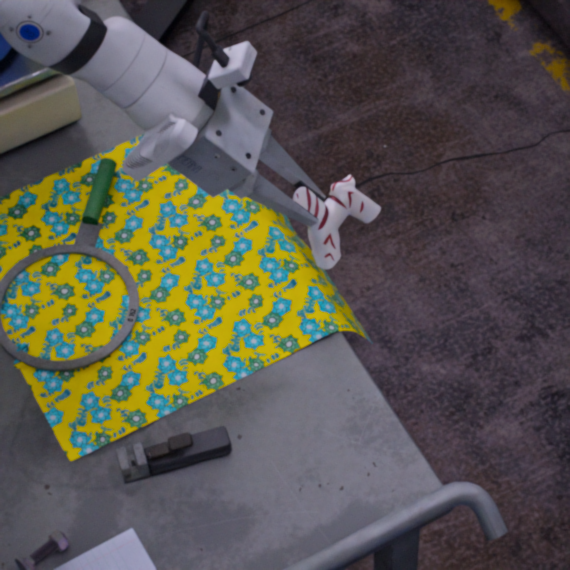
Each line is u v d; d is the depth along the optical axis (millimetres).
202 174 1586
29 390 1943
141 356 1960
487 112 3151
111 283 2017
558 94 3168
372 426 1900
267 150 1628
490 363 2858
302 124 3153
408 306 2926
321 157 3109
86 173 2108
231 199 2070
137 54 1522
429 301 2930
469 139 3118
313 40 3264
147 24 3255
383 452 1881
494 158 3092
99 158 2120
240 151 1566
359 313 2922
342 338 1964
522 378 2840
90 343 1972
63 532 1844
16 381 1950
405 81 3199
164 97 1536
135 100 1538
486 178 3068
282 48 3256
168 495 1863
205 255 2033
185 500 1859
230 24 3295
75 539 1839
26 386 1946
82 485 1874
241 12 3311
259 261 2021
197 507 1854
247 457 1885
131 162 1551
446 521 2703
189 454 1865
